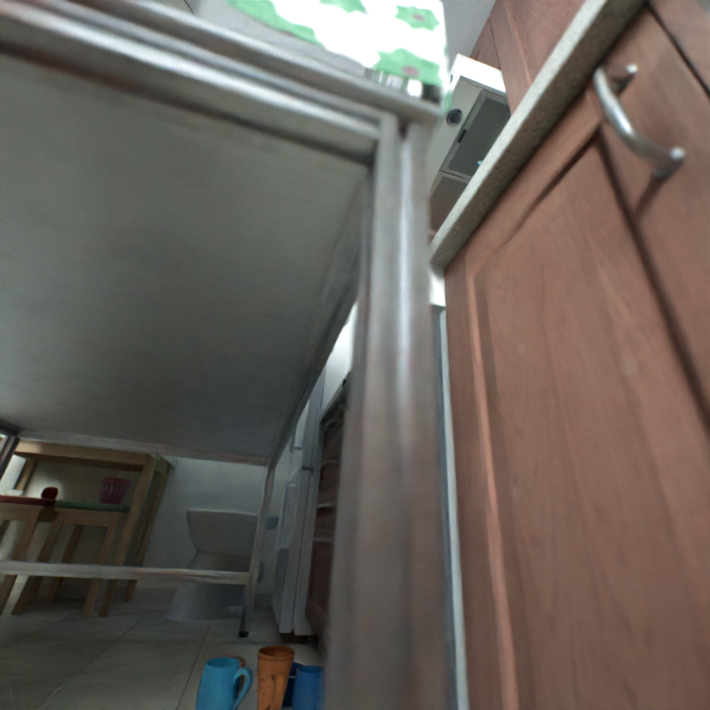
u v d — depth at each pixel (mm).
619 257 320
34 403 1148
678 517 238
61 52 232
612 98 297
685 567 228
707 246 248
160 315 600
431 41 319
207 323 613
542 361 384
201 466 2287
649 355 278
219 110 267
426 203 252
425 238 236
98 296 561
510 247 486
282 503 1585
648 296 290
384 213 235
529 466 376
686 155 273
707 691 208
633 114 326
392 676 139
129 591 1886
